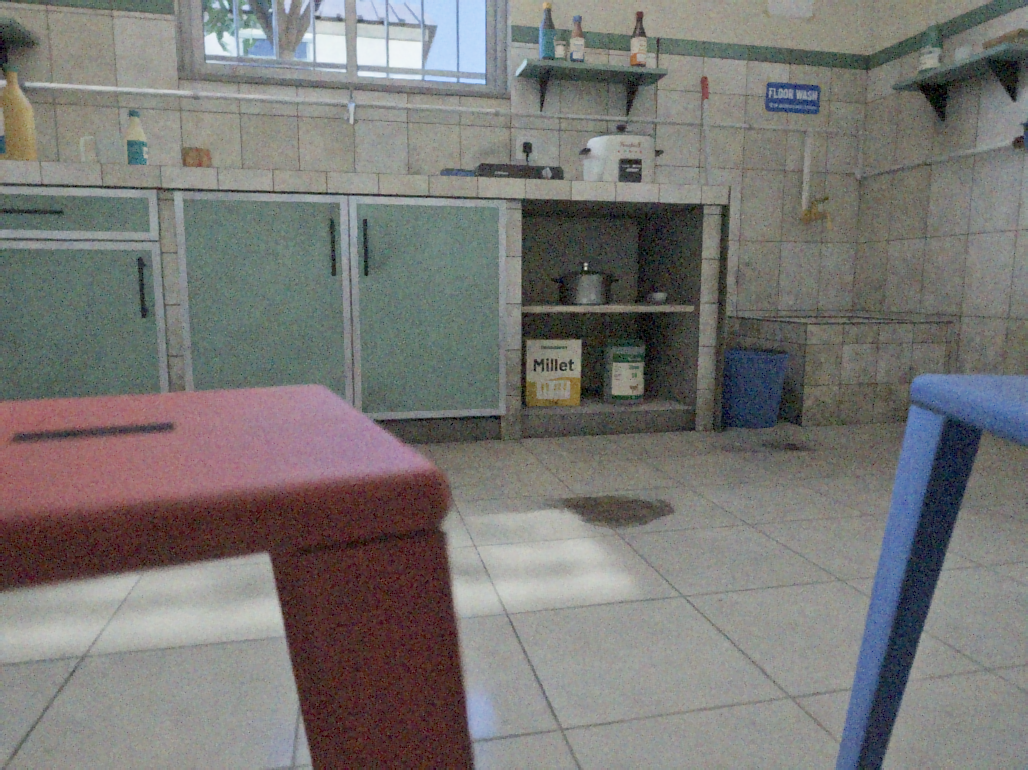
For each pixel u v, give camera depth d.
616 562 1.328
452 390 2.279
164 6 2.471
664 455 2.159
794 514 1.608
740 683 0.926
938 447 0.556
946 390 0.542
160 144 2.527
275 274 2.115
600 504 1.673
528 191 2.230
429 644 0.292
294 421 0.384
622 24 2.841
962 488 0.612
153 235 2.026
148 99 2.500
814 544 1.423
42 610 1.127
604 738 0.813
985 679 0.937
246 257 2.091
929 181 2.789
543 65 2.620
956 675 0.947
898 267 2.958
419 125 2.712
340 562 0.275
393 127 2.693
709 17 2.916
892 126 2.970
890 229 2.997
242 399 0.457
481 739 0.811
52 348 2.010
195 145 2.552
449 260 2.223
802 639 1.042
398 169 2.717
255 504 0.258
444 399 2.277
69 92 2.444
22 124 2.031
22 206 1.948
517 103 2.783
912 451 0.597
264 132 2.596
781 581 1.245
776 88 3.010
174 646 1.016
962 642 1.034
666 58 2.891
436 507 0.286
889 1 2.978
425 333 2.236
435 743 0.294
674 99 2.921
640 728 0.832
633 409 2.491
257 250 2.095
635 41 2.744
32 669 0.955
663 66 2.892
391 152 2.703
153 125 2.514
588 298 2.534
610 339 2.650
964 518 1.584
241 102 2.566
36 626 1.074
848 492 1.780
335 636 0.275
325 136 2.643
